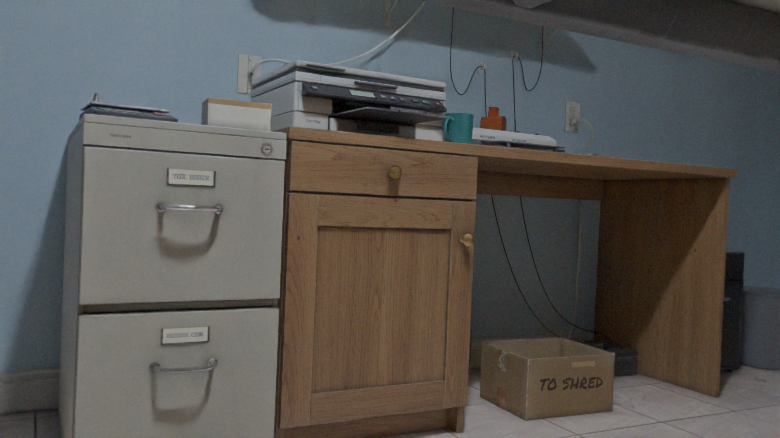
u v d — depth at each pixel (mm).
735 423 1933
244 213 1377
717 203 2205
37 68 1766
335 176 1521
